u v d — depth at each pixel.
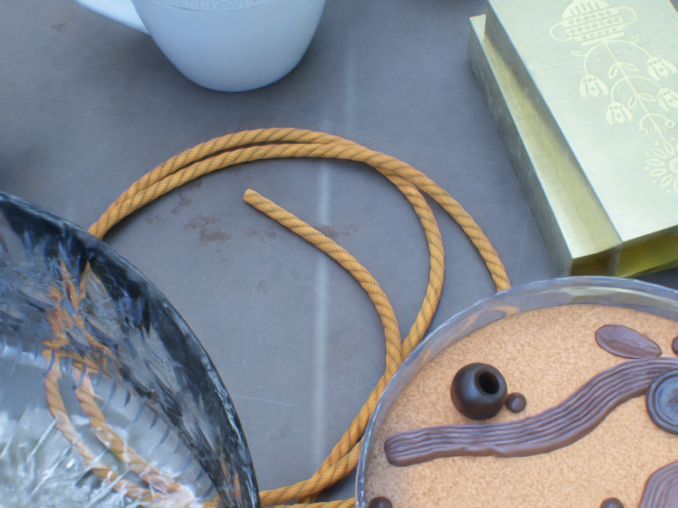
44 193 0.546
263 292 0.517
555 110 0.498
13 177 0.551
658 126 0.493
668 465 0.397
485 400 0.399
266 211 0.532
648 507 0.390
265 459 0.480
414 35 0.584
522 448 0.401
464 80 0.569
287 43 0.541
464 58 0.576
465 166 0.545
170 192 0.544
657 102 0.499
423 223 0.526
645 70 0.508
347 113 0.562
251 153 0.546
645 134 0.492
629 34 0.518
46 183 0.548
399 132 0.556
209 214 0.537
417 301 0.512
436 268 0.513
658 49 0.513
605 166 0.484
